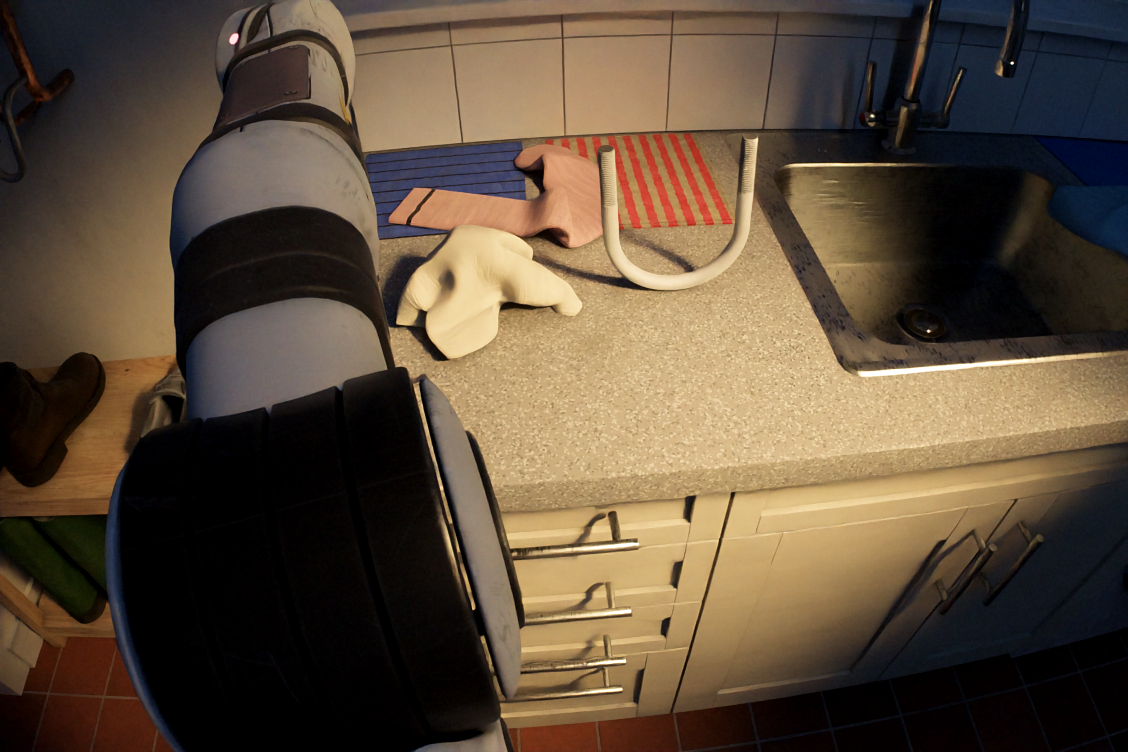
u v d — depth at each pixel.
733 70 0.971
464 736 0.129
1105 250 0.851
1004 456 0.642
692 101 1.003
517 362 0.699
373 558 0.104
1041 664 1.325
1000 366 0.681
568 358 0.701
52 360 1.241
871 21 0.923
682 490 0.624
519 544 0.738
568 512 0.717
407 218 0.869
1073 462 0.756
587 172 0.926
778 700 1.326
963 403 0.647
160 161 0.990
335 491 0.107
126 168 0.989
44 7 0.795
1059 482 0.770
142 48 0.864
